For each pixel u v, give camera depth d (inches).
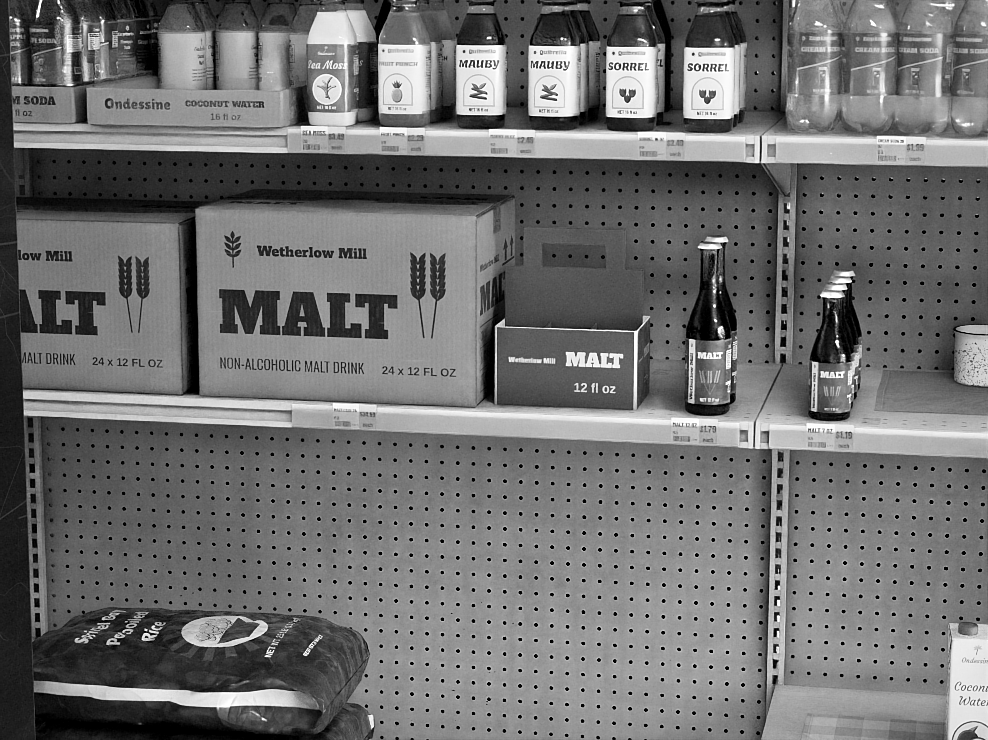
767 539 141.97
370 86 128.22
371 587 147.77
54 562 151.95
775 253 138.74
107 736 135.97
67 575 151.92
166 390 129.43
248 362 128.21
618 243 126.55
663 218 139.73
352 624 148.48
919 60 118.77
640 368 126.27
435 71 127.12
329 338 126.98
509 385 126.49
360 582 147.86
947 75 119.41
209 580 149.95
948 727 124.81
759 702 145.52
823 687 142.92
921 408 125.79
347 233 125.72
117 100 125.64
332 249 126.06
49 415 130.48
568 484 145.51
